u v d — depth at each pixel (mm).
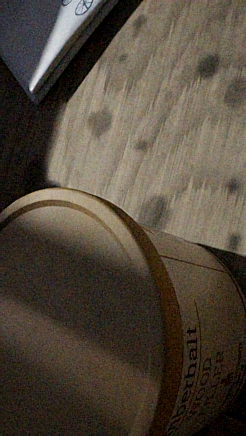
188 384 128
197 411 141
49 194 153
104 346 126
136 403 114
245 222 193
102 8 280
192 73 230
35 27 319
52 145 294
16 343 151
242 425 173
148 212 230
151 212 229
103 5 280
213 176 209
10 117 337
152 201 230
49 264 148
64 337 137
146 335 117
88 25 285
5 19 363
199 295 145
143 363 116
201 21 234
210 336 142
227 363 153
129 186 242
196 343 133
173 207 220
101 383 124
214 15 229
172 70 240
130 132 250
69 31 281
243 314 174
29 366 145
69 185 274
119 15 280
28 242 158
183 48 238
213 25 228
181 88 233
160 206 226
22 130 322
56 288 144
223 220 201
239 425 173
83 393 127
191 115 225
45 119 306
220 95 216
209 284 158
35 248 155
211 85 221
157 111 241
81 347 131
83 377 128
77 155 275
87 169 267
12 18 358
